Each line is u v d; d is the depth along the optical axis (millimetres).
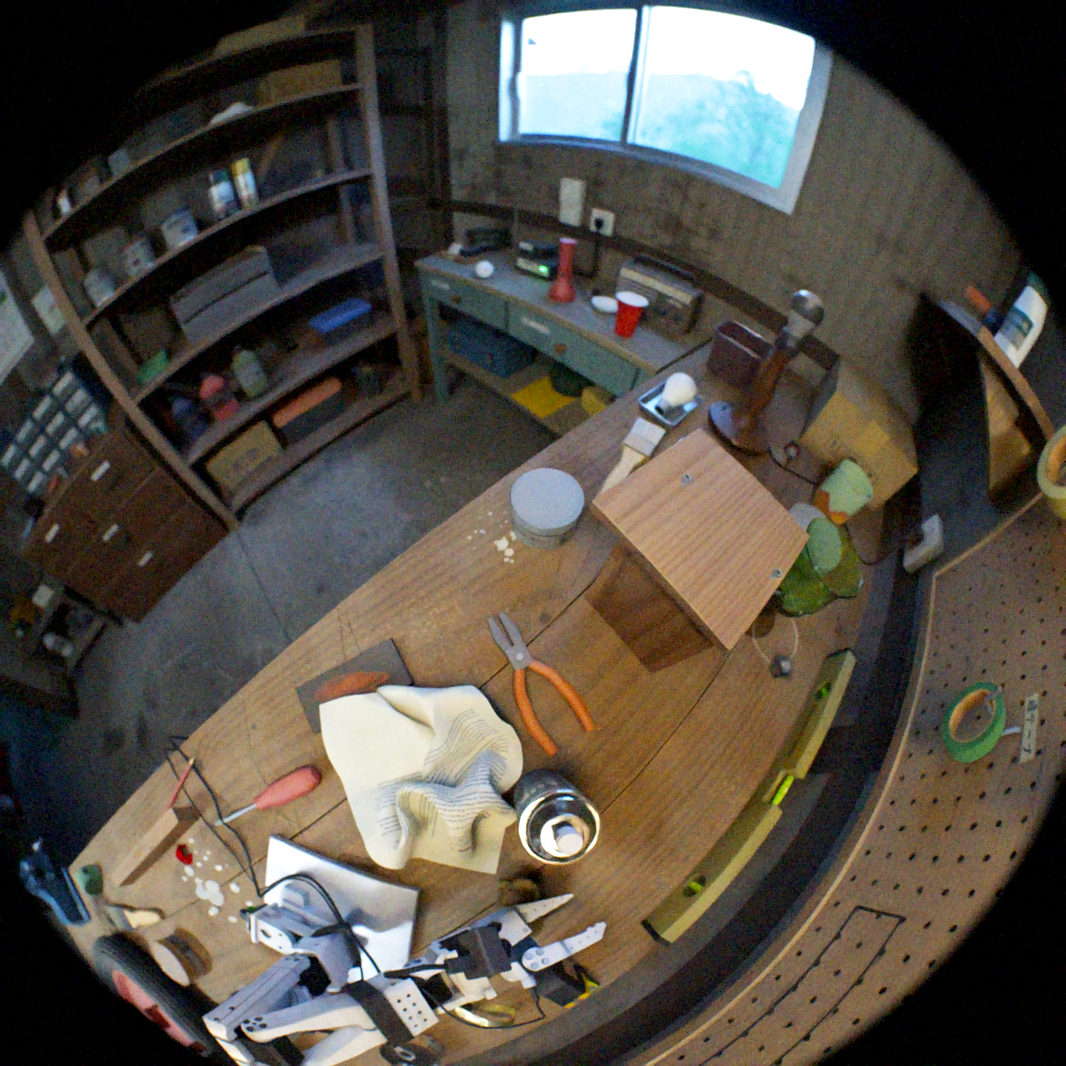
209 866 240
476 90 579
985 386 134
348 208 1000
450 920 259
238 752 328
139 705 988
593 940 186
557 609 433
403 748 351
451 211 1196
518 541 474
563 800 214
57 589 741
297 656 393
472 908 268
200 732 330
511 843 309
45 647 791
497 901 250
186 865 227
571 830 183
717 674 398
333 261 1038
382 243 1007
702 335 880
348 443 1657
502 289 944
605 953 234
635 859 296
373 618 421
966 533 235
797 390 702
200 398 1180
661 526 276
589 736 366
